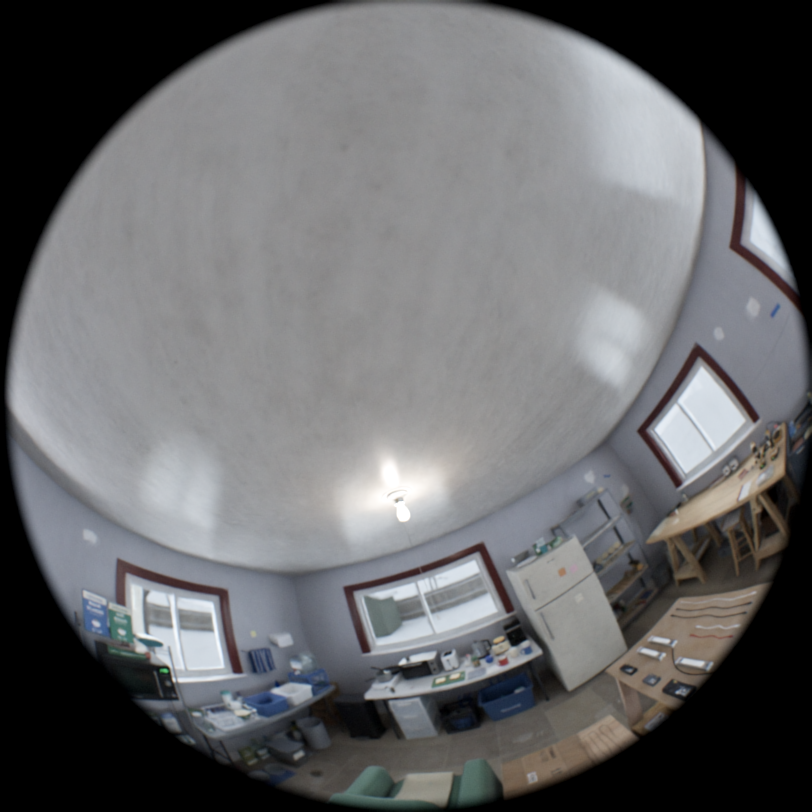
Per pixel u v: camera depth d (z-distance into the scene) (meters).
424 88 0.128
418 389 0.647
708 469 0.881
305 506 0.951
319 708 0.886
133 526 0.663
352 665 1.628
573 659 0.782
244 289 0.316
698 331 0.857
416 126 0.194
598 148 0.195
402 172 0.261
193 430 0.464
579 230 0.398
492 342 0.607
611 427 2.281
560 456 1.919
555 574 1.446
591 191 0.306
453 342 0.567
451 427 0.840
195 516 0.767
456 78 0.107
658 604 0.768
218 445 0.535
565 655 0.851
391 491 1.077
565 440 1.590
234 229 0.235
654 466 1.816
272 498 0.824
